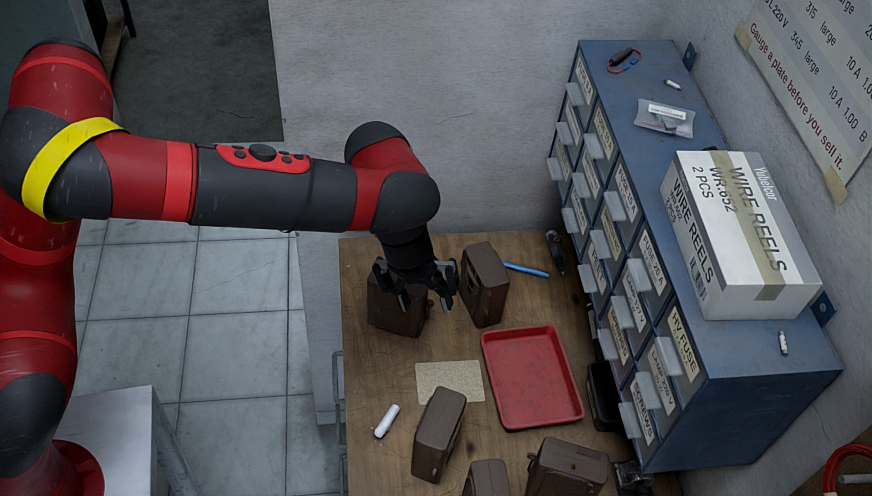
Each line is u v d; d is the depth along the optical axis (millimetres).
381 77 1281
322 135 1367
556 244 1552
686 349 861
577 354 1413
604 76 1133
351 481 1222
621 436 1312
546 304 1482
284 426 2233
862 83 782
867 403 803
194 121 3044
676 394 889
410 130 1383
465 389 1346
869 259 791
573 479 1118
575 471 1121
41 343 994
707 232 848
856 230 809
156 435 1364
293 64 1239
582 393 1361
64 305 1066
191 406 2250
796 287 814
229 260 2610
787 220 870
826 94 840
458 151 1439
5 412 947
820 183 866
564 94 1274
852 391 826
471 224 1614
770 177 915
